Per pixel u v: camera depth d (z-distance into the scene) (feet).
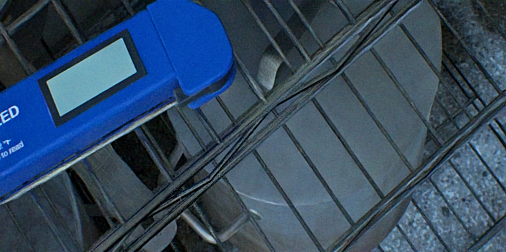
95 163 2.509
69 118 1.841
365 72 3.569
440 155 2.883
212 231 2.863
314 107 3.547
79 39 1.951
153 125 5.004
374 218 2.935
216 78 1.846
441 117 4.913
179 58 1.858
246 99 3.573
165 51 1.865
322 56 1.908
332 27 3.617
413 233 4.778
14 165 1.828
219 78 1.850
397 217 4.124
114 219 4.895
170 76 1.852
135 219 1.853
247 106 3.567
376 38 2.009
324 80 1.991
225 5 3.673
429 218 4.791
